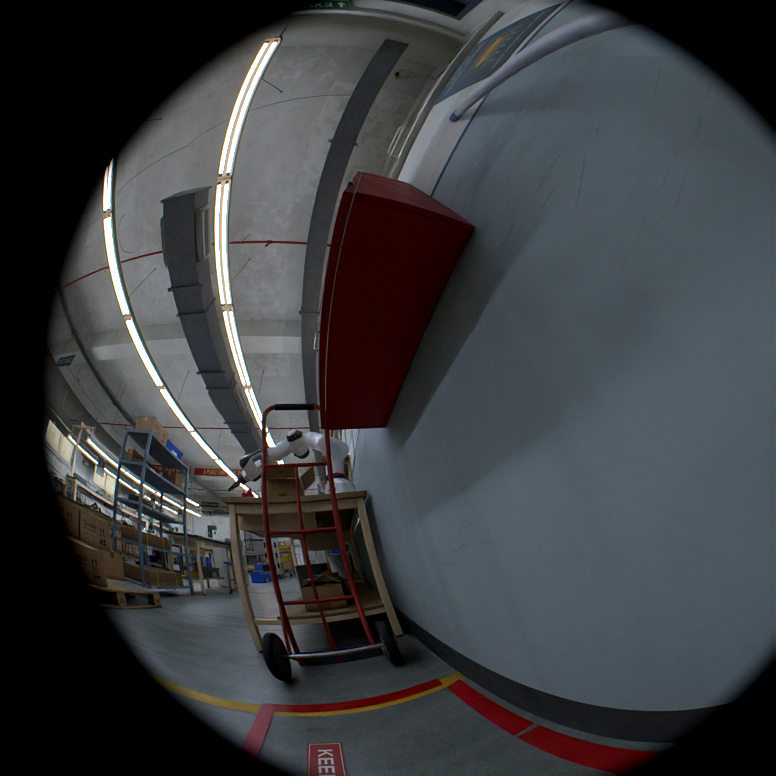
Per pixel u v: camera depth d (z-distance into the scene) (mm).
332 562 2072
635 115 72
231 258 1616
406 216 287
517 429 271
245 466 1078
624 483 157
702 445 103
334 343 437
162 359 1798
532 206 229
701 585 72
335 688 262
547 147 185
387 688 301
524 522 253
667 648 65
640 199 118
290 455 5551
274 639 337
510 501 276
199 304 1321
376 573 894
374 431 954
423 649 567
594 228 167
